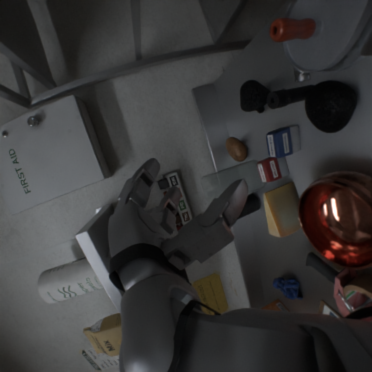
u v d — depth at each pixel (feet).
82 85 1.752
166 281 0.326
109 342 1.786
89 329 1.904
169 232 0.725
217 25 1.810
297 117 1.175
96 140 1.980
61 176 1.716
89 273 1.656
